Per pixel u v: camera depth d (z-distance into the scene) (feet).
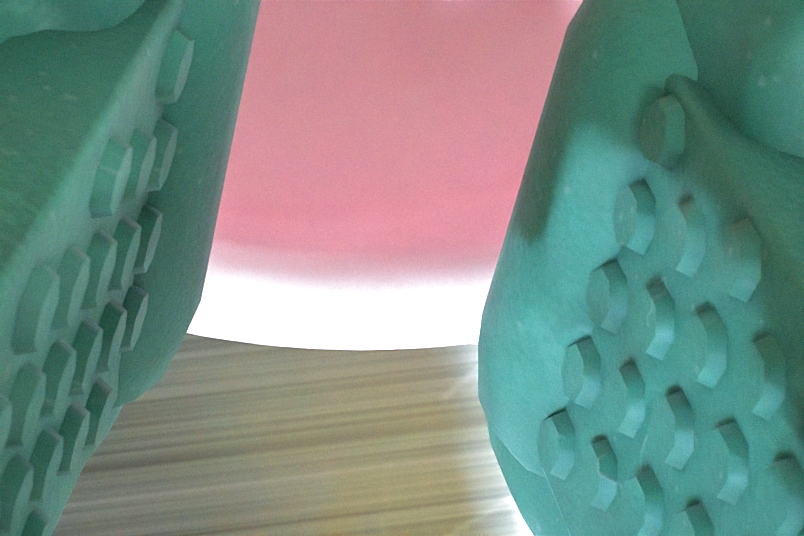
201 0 0.267
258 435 0.633
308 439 0.636
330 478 0.639
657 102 0.271
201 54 0.270
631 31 0.277
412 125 0.543
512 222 0.310
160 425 0.626
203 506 0.631
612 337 0.289
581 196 0.288
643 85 0.276
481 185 0.528
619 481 0.285
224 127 0.286
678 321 0.269
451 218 0.498
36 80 0.239
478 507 0.649
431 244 0.459
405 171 0.534
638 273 0.281
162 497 0.628
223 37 0.272
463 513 0.649
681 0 0.274
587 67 0.283
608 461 0.286
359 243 0.463
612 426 0.282
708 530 0.257
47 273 0.219
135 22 0.254
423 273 0.443
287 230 0.482
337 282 0.438
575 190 0.289
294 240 0.461
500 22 0.550
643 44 0.275
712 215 0.260
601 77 0.281
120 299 0.281
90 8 0.248
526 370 0.306
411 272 0.443
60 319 0.232
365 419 0.639
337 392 0.637
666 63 0.273
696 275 0.264
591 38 0.284
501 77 0.549
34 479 0.247
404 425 0.642
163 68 0.260
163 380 0.625
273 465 0.635
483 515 0.650
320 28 0.540
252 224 0.486
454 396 0.644
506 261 0.309
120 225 0.262
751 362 0.244
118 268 0.262
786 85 0.258
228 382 0.629
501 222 0.480
